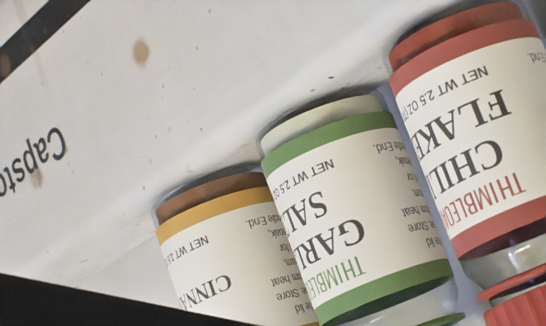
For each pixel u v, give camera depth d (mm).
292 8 457
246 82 477
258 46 471
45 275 590
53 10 549
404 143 520
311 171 463
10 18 572
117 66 526
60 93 554
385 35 435
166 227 518
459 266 510
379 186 462
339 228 459
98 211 547
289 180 468
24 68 570
